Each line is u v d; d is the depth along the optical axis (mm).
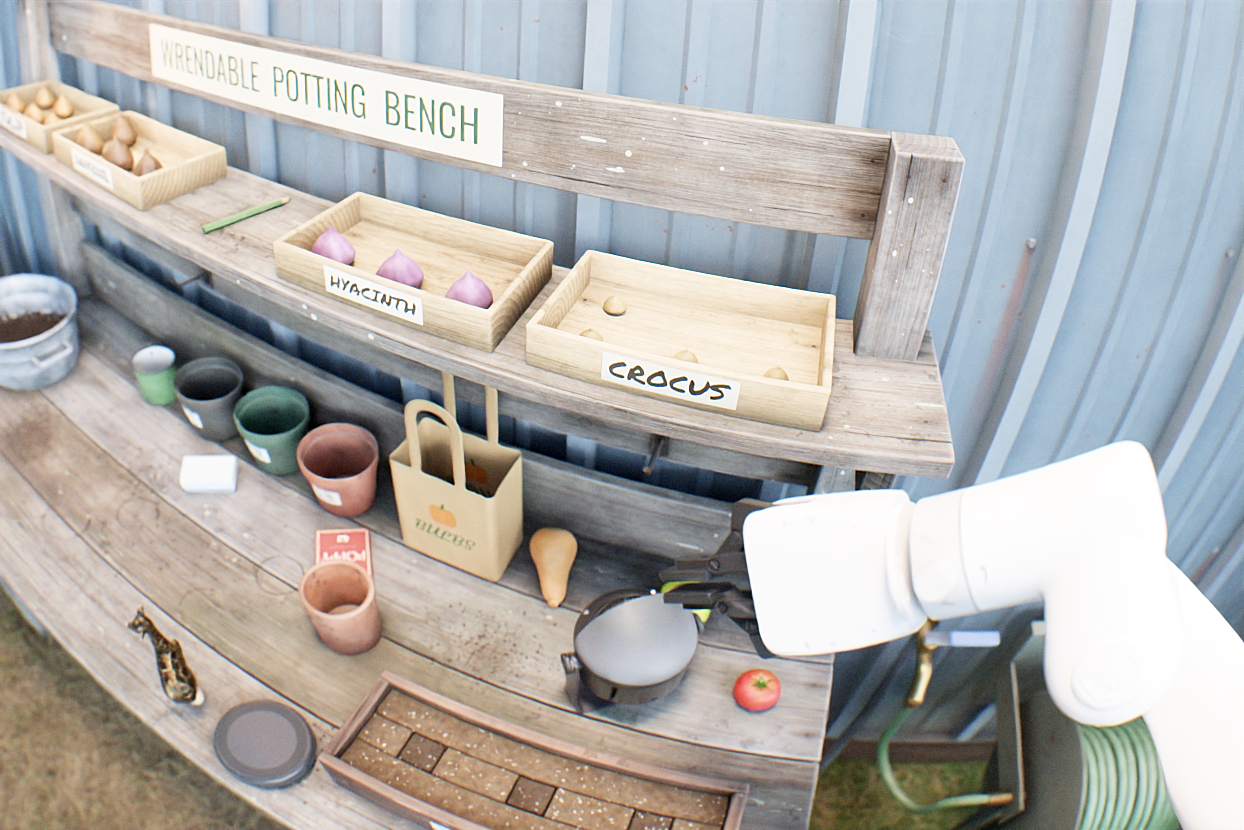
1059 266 656
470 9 874
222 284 990
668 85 808
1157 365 637
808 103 759
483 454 803
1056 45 662
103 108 1028
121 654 427
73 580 504
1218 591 588
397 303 632
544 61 855
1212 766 90
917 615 245
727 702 534
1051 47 664
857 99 714
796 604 282
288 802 314
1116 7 612
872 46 706
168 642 416
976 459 720
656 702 537
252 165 1019
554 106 745
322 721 442
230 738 364
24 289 1001
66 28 1071
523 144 763
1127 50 612
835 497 322
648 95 818
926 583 230
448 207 931
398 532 785
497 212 906
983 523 244
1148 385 641
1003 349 710
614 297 684
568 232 875
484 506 694
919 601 254
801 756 441
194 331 1049
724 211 699
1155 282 639
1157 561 175
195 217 784
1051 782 368
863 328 617
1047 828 299
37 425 759
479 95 773
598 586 728
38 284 1021
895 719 609
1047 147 675
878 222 633
